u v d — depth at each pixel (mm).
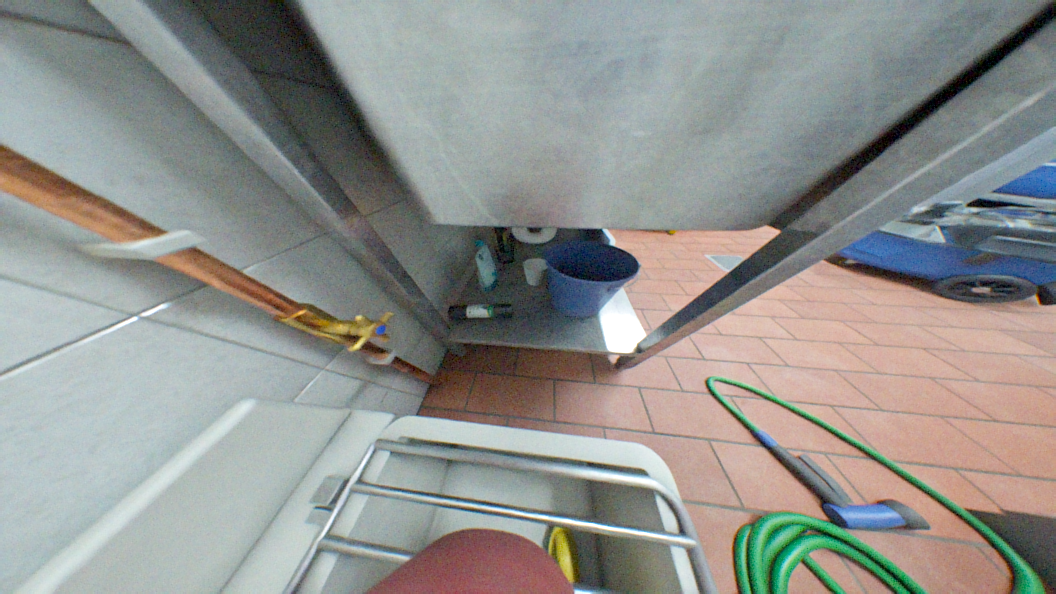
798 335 709
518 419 517
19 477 119
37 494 124
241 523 191
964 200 1111
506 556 147
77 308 131
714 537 360
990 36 108
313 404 253
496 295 670
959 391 549
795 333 717
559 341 515
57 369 127
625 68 129
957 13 102
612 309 605
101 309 138
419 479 324
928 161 135
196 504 163
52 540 129
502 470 420
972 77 146
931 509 381
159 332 160
